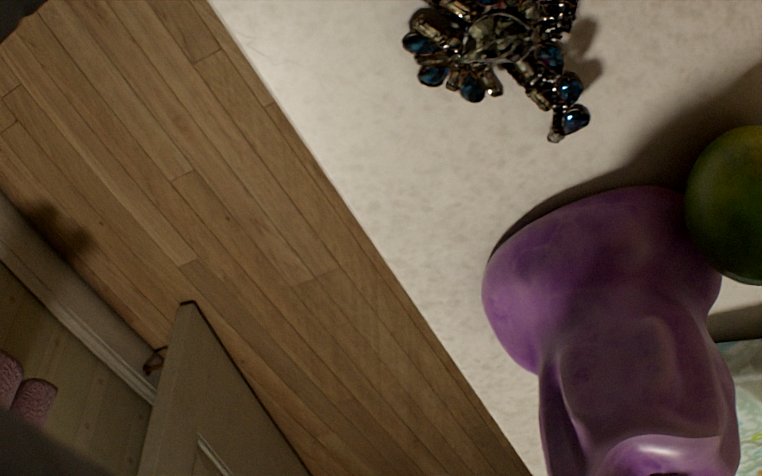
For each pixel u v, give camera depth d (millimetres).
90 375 1376
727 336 328
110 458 1341
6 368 992
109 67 1114
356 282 1433
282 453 1749
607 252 253
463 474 1917
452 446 1822
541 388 250
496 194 273
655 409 206
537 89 228
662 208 258
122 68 1116
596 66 236
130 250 1382
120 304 1484
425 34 220
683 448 198
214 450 1404
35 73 1114
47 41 1075
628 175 266
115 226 1341
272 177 1265
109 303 1483
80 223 1336
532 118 250
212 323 1518
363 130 254
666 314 234
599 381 225
